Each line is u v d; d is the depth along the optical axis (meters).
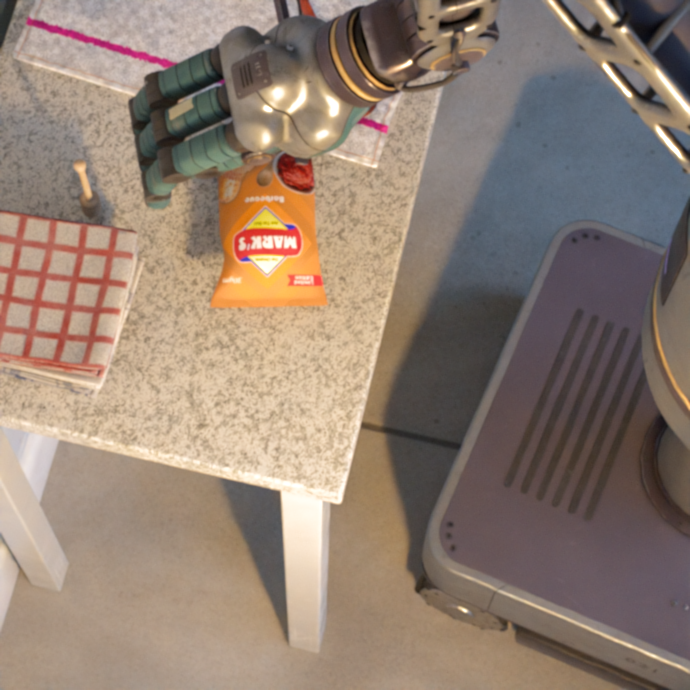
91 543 2.710
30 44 1.994
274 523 2.723
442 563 2.418
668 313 1.896
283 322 1.890
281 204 1.884
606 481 2.456
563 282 2.555
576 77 2.984
